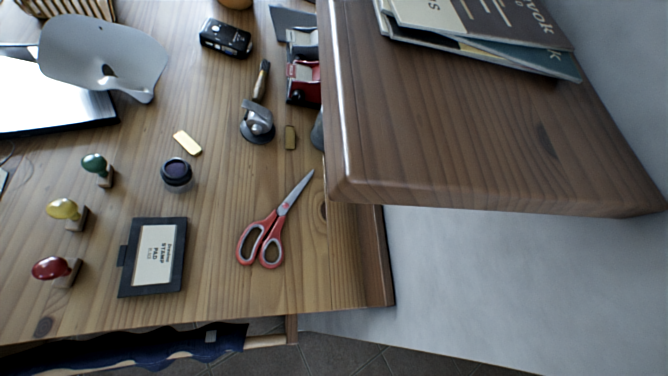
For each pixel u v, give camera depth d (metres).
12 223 0.367
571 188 0.145
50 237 0.372
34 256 0.360
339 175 0.106
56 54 0.426
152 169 0.448
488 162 0.131
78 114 0.425
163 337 0.447
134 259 0.377
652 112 0.183
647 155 0.183
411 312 0.391
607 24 0.208
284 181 0.519
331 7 0.140
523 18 0.186
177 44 0.563
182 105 0.512
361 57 0.131
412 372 1.210
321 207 0.523
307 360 1.092
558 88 0.188
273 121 0.566
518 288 0.251
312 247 0.486
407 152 0.115
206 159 0.486
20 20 0.478
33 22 0.484
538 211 0.156
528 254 0.245
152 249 0.389
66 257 0.369
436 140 0.125
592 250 0.203
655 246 0.177
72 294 0.356
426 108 0.132
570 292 0.214
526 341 0.241
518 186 0.131
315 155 0.567
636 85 0.191
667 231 0.173
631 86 0.193
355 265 0.499
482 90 0.155
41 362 0.392
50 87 0.429
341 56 0.126
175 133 0.486
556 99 0.181
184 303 0.390
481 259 0.290
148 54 0.513
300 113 0.598
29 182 0.389
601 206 0.155
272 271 0.447
